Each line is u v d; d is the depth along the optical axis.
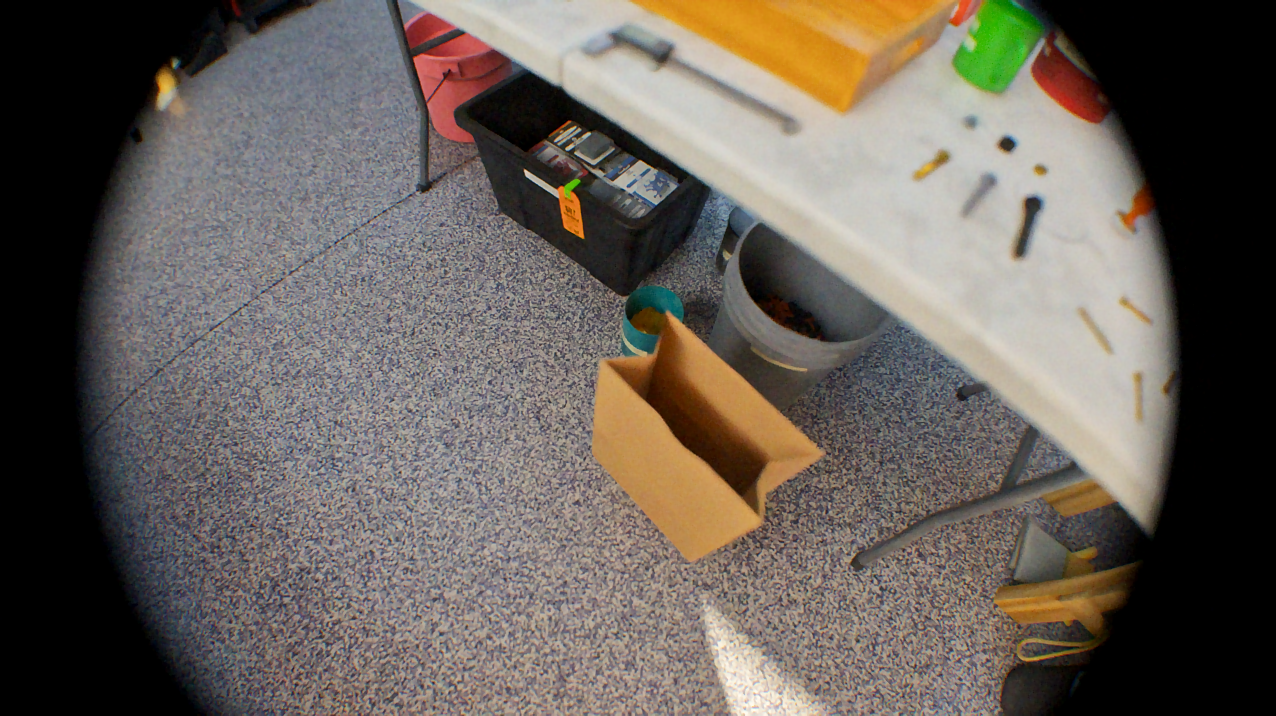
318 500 0.960
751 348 0.887
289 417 1.035
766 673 0.869
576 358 1.147
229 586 0.866
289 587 0.879
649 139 0.468
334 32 1.753
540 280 1.242
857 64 0.411
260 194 1.333
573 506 0.992
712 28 0.488
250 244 1.247
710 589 0.934
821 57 0.430
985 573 0.968
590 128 1.338
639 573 0.941
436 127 1.449
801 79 0.460
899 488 1.048
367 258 1.243
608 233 1.026
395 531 0.945
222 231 1.264
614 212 0.937
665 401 0.935
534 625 0.887
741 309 0.831
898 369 1.187
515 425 1.062
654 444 0.678
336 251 1.249
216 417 1.021
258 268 1.212
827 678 0.868
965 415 1.140
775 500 1.022
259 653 0.817
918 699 0.852
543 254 1.281
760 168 0.411
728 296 0.874
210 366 1.077
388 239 1.275
